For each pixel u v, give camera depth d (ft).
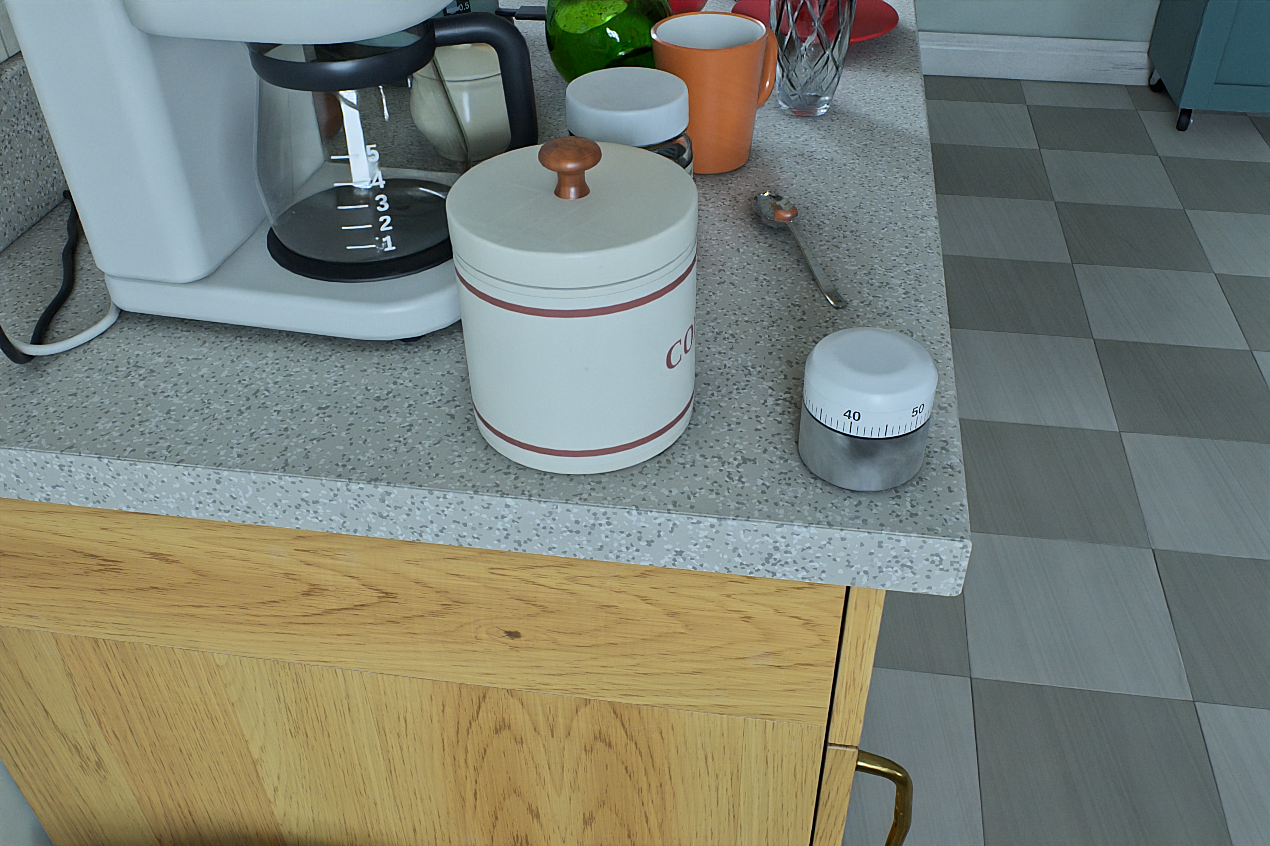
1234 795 4.708
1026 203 8.955
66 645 2.308
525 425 1.773
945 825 4.627
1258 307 7.704
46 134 2.541
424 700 2.225
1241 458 6.440
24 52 1.879
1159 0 10.417
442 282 2.108
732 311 2.202
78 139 1.957
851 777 2.168
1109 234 8.539
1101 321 7.589
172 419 1.955
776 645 1.962
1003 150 9.742
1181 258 8.241
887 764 2.303
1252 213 8.784
